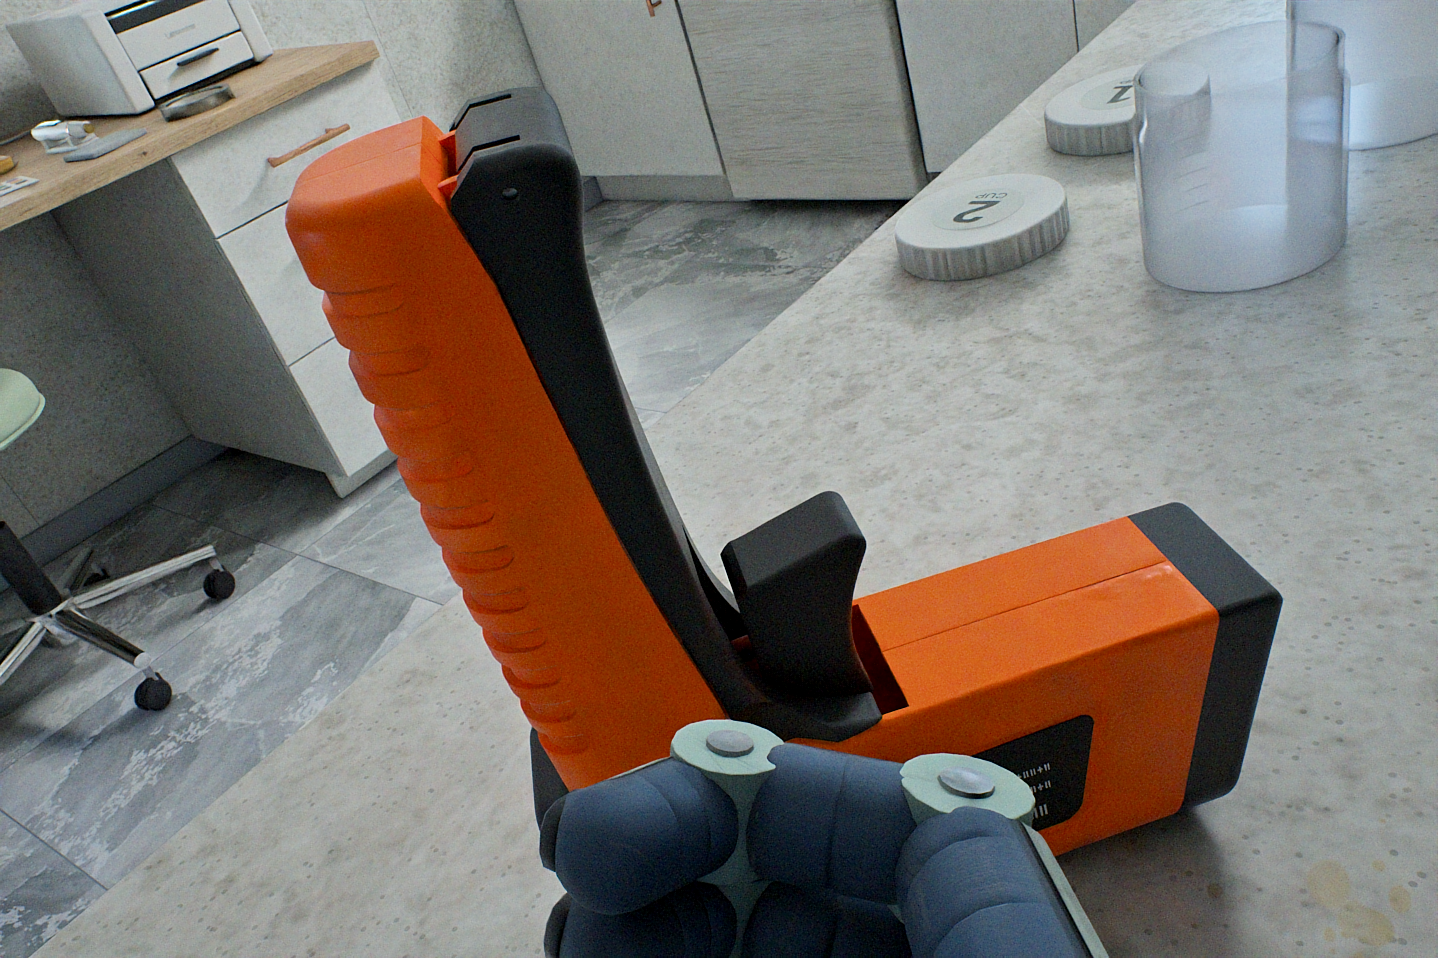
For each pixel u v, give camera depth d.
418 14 3.050
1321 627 0.263
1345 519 0.288
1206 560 0.215
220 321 2.324
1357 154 0.436
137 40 2.211
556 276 0.153
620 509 0.171
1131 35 0.608
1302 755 0.238
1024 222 0.439
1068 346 0.386
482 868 0.273
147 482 2.709
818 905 0.123
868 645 0.234
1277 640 0.263
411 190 0.145
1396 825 0.222
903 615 0.222
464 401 0.158
